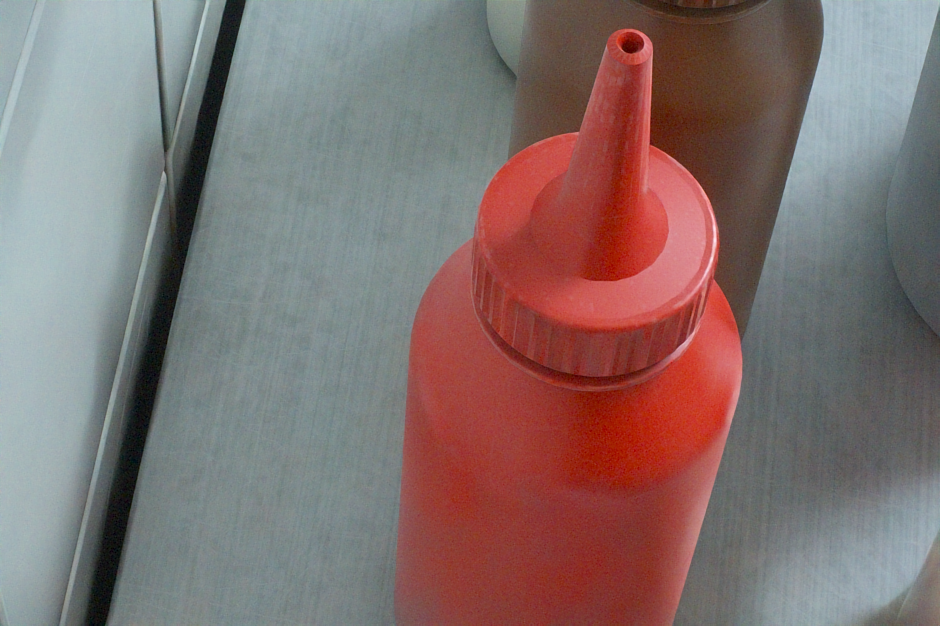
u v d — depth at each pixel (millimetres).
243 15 635
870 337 592
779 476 570
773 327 592
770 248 604
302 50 629
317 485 562
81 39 456
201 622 541
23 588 470
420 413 450
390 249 597
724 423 446
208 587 546
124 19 499
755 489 568
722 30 475
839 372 586
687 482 448
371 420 572
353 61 628
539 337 415
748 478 569
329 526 556
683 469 442
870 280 601
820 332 592
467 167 612
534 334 415
